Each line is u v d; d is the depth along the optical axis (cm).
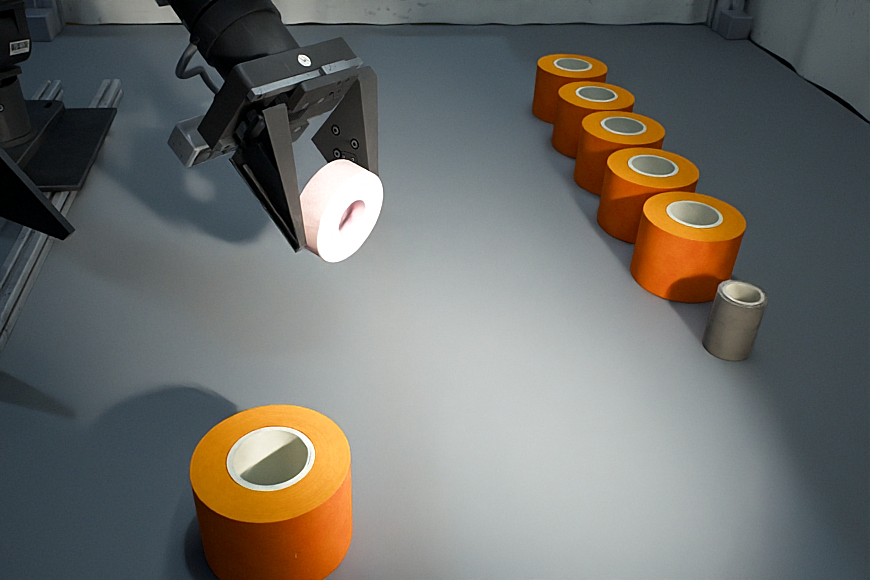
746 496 49.7
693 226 64.8
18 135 77.7
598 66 96.1
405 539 46.0
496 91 104.8
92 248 69.7
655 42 125.0
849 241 76.4
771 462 52.2
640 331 63.2
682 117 100.1
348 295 65.6
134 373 56.6
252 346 59.7
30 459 49.7
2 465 49.2
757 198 82.9
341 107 56.8
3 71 75.4
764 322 64.9
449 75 108.9
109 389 55.2
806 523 48.2
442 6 127.3
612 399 56.5
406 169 84.9
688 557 45.8
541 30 127.6
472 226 75.6
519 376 58.1
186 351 58.9
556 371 58.8
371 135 57.1
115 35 116.7
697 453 52.6
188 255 69.4
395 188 81.3
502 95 103.7
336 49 54.9
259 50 52.1
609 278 69.3
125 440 51.3
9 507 46.6
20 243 66.1
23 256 64.6
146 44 114.0
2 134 76.5
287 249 70.9
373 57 113.6
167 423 52.7
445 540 46.0
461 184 82.6
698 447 53.0
